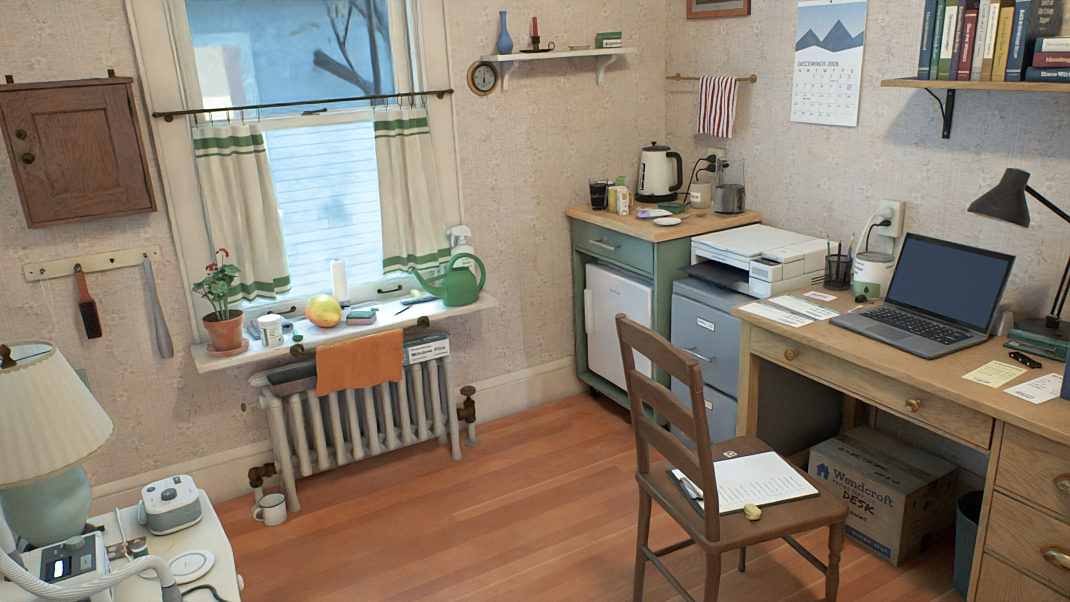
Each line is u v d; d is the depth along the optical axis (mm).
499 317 3209
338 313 2654
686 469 1761
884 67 2394
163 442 2659
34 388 1349
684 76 3202
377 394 2852
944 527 2383
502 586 2290
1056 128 1999
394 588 2305
